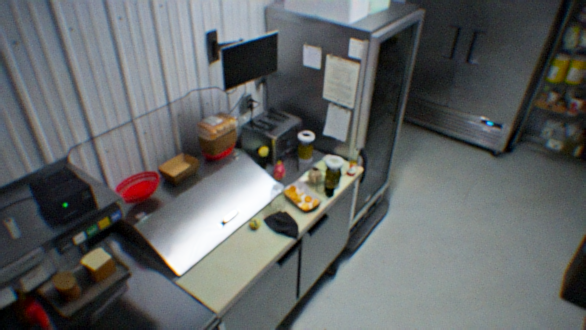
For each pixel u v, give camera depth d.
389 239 3.437
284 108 2.880
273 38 2.210
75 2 1.644
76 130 1.854
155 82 2.115
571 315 2.888
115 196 1.681
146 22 1.944
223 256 2.041
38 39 1.585
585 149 4.188
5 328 1.699
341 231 2.896
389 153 3.329
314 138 2.845
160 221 2.045
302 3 2.431
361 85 2.415
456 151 4.568
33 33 1.564
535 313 2.893
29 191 1.691
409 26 2.739
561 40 4.267
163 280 1.919
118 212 1.656
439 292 3.015
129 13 1.852
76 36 1.700
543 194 3.989
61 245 1.496
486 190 4.014
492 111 4.188
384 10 2.561
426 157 4.453
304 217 2.288
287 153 2.729
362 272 3.145
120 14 1.822
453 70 4.226
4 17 1.467
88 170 1.979
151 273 1.949
